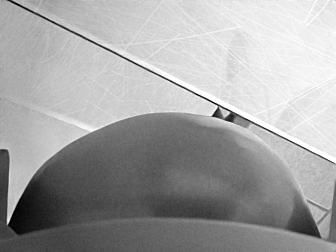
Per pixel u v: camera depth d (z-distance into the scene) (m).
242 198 0.171
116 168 0.169
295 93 0.370
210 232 0.063
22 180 1.312
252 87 0.365
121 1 0.336
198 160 0.170
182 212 0.166
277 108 0.373
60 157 0.179
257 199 0.172
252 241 0.062
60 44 0.666
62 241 0.062
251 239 0.063
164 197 0.166
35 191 0.175
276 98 0.370
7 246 0.063
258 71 0.361
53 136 1.280
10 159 1.290
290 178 0.183
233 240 0.062
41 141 1.281
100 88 0.692
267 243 0.063
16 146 1.279
